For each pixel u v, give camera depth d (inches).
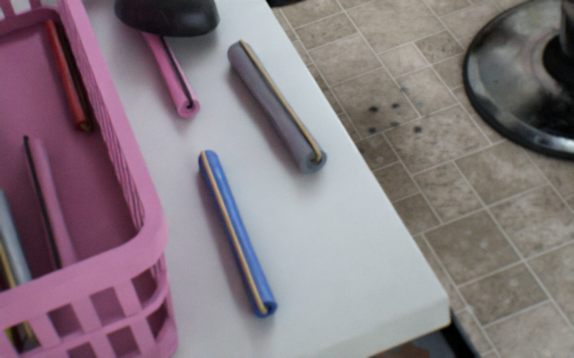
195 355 15.09
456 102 95.13
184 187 17.71
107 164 18.35
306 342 14.93
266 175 17.59
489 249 81.91
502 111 91.66
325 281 15.69
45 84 20.39
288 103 18.36
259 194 17.29
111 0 22.36
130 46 21.00
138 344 14.52
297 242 16.36
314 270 15.88
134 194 15.69
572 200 84.17
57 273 12.99
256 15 21.05
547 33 97.47
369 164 91.14
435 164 89.77
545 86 92.20
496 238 82.61
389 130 93.90
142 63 20.51
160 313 15.66
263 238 16.55
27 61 21.07
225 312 15.58
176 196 17.59
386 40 103.58
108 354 14.42
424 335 41.58
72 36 19.84
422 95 96.62
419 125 93.71
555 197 84.71
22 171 18.60
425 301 15.10
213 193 17.12
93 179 18.12
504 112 91.50
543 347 74.51
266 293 15.30
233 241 16.08
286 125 17.81
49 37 21.11
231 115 18.89
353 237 16.24
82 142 18.90
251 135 18.40
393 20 105.78
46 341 13.66
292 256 16.16
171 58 19.69
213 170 17.42
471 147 90.55
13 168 18.70
